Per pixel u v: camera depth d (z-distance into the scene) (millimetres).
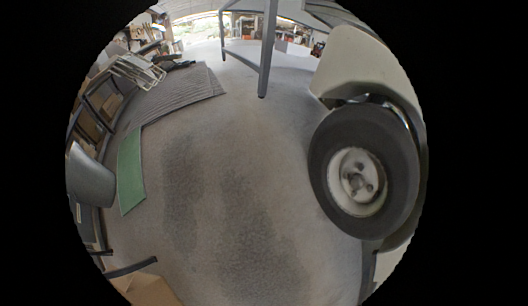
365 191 196
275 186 448
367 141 143
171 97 721
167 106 664
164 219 367
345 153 264
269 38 308
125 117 713
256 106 656
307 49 748
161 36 1797
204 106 658
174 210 389
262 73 514
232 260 317
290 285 249
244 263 312
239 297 225
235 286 257
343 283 171
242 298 222
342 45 74
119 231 270
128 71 462
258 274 288
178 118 616
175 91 772
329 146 269
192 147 520
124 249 223
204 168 475
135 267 126
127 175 416
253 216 397
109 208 313
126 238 268
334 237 335
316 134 310
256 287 256
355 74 99
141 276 143
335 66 133
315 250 321
